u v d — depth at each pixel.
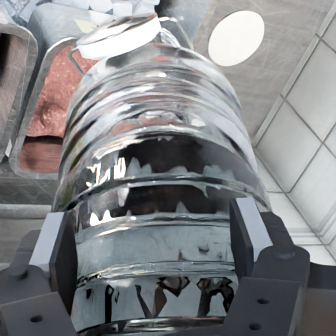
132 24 0.296
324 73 1.306
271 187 1.359
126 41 0.292
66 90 0.716
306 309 0.150
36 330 0.121
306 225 1.296
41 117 0.700
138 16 0.306
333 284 0.149
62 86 0.709
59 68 0.689
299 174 1.350
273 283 0.131
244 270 0.170
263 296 0.127
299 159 1.353
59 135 0.751
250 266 0.163
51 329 0.121
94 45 0.295
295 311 0.124
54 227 0.182
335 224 1.262
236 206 0.187
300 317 0.134
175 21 0.310
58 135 0.751
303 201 1.337
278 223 0.183
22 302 0.132
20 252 0.178
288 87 1.391
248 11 0.840
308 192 1.326
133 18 0.304
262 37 0.881
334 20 1.290
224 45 0.864
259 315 0.120
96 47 0.295
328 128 1.289
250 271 0.163
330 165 1.280
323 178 1.294
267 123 1.441
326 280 0.151
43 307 0.129
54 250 0.168
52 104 0.720
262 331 0.115
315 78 1.326
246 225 0.174
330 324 0.150
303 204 1.337
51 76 0.686
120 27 0.296
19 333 0.121
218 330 0.129
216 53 0.867
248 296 0.127
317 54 1.324
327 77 1.298
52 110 0.699
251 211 0.182
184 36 0.327
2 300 0.143
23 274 0.152
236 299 0.126
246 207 0.185
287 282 0.131
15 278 0.151
